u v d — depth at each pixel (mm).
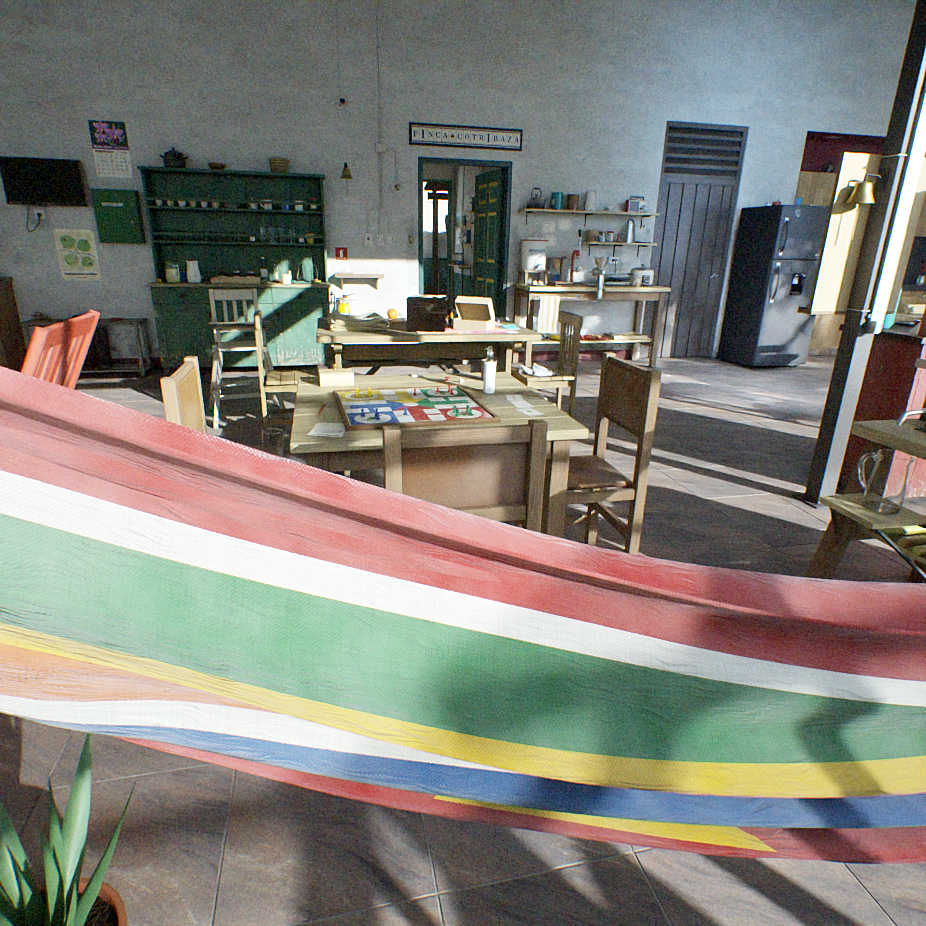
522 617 500
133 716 403
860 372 3041
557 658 503
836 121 6976
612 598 524
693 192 6935
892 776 582
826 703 548
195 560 428
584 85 6247
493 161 6305
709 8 6269
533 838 1399
